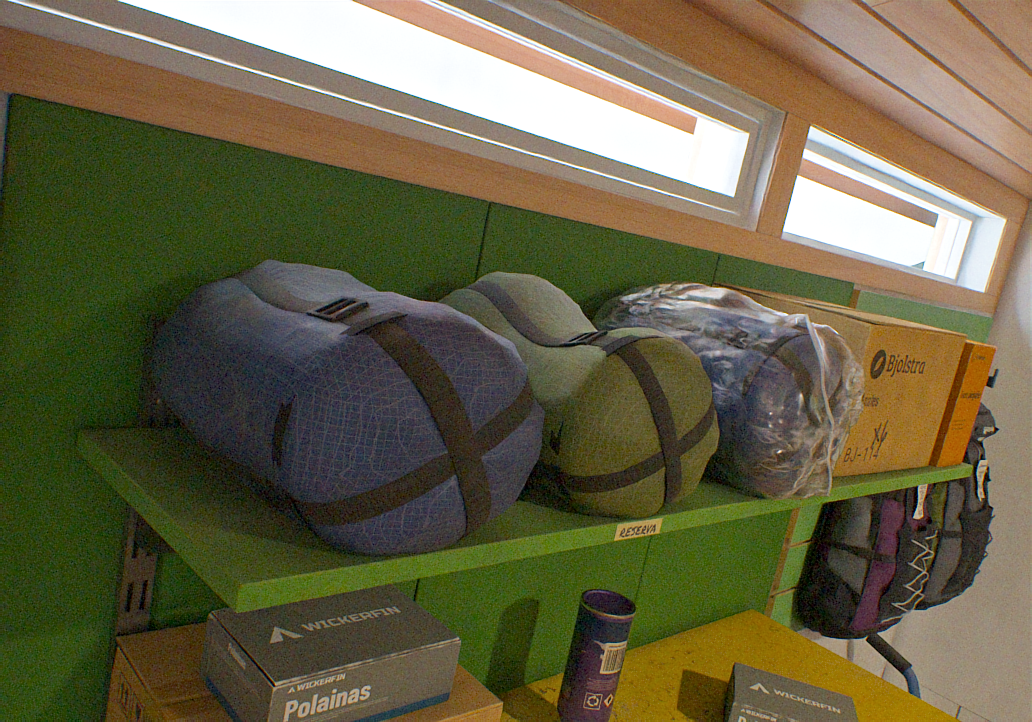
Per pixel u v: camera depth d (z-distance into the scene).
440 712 0.724
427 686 0.720
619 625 1.013
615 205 1.049
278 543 0.540
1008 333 2.097
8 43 0.581
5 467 0.650
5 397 0.636
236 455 0.553
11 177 0.600
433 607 1.017
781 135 1.263
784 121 1.259
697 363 0.740
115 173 0.646
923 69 1.239
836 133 1.362
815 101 1.294
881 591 1.634
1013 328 2.089
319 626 0.703
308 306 0.574
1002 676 2.103
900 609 1.647
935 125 1.498
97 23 0.651
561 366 0.689
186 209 0.689
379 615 0.742
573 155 1.017
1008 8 1.038
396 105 0.834
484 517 0.590
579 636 1.028
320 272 0.654
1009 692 2.092
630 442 0.675
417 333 0.525
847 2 1.029
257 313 0.574
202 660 0.699
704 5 1.042
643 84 1.066
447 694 0.740
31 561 0.682
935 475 1.238
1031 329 2.062
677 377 0.708
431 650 0.711
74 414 0.673
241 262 0.733
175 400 0.587
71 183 0.627
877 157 1.490
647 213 1.095
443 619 1.034
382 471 0.508
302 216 0.760
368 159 0.795
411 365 0.512
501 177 0.912
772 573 1.640
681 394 0.706
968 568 1.908
